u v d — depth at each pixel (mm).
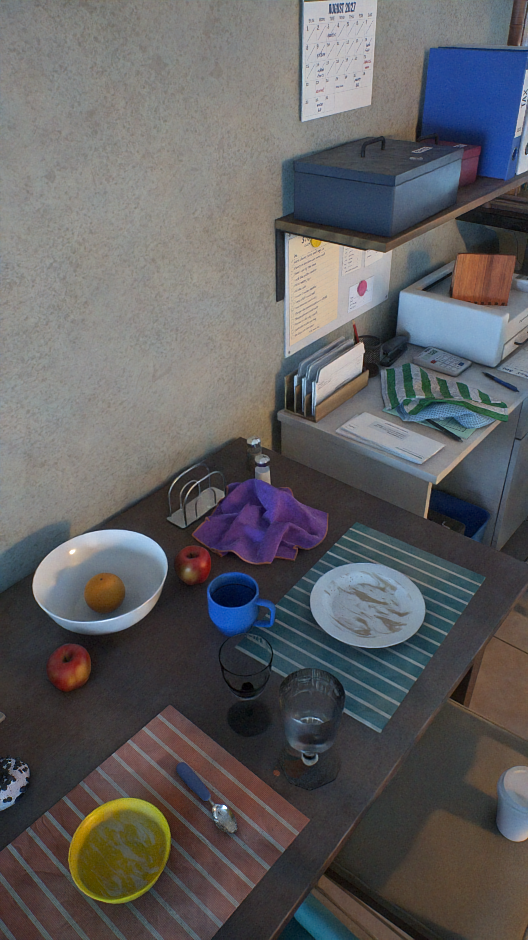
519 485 2295
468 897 1162
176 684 1171
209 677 1181
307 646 1228
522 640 2188
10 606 1322
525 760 1362
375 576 1345
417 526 1490
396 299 2226
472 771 1339
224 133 1403
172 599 1329
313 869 926
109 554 1371
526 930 1129
